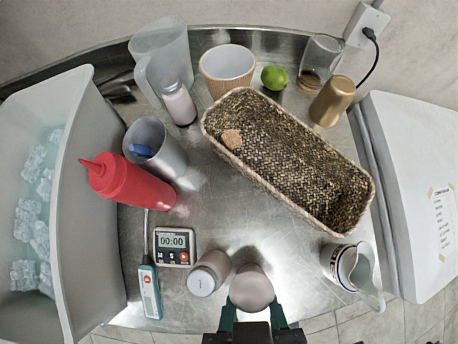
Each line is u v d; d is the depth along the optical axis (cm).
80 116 13.0
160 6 22.1
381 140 47.6
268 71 36.1
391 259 43.9
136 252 22.1
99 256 14.7
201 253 26.3
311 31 39.5
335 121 40.6
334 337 96.2
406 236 39.6
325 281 30.9
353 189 33.7
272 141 36.6
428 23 35.7
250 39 35.9
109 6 14.9
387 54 48.9
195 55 35.7
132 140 20.3
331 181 37.1
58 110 13.9
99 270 13.6
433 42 42.5
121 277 18.6
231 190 31.4
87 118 14.7
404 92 70.2
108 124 20.7
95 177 11.0
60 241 7.8
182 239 24.3
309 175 36.6
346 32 38.9
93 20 14.8
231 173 32.4
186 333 20.0
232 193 31.3
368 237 36.4
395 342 103.8
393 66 54.4
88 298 9.1
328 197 36.3
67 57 15.9
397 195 42.8
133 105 29.4
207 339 10.1
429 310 122.3
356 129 58.6
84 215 13.5
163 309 20.3
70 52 16.4
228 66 32.7
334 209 35.5
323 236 33.7
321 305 29.0
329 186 37.2
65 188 10.2
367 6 30.5
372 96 50.3
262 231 30.8
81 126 13.5
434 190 46.3
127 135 18.8
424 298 34.5
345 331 99.7
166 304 20.9
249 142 35.1
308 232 33.2
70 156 11.5
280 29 35.4
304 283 29.7
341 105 34.6
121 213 23.1
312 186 36.0
